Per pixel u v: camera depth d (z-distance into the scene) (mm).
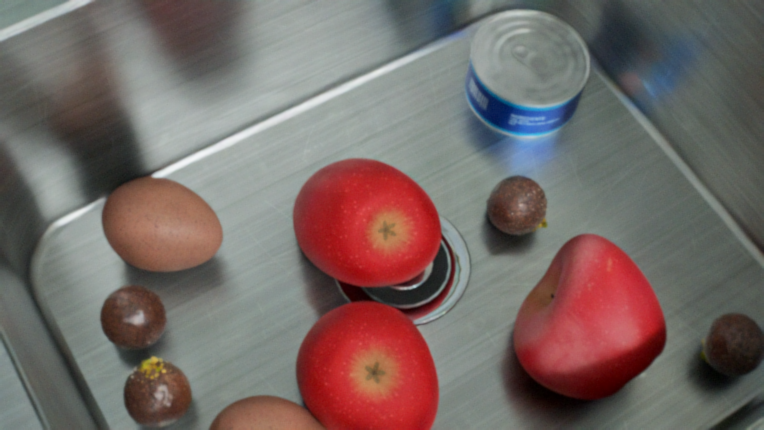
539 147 711
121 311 589
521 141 712
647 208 691
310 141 702
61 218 657
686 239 681
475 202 685
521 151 708
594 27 736
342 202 588
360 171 599
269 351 624
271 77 675
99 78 585
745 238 683
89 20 546
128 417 598
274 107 702
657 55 688
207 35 609
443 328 639
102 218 618
